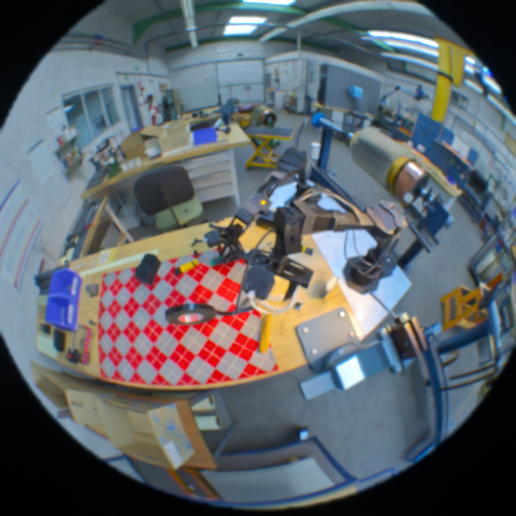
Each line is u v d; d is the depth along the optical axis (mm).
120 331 462
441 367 490
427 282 1336
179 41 3562
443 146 1332
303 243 736
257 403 841
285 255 334
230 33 4120
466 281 1175
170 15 1217
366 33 2010
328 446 475
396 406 579
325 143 1793
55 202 813
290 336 495
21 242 326
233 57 5686
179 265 674
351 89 2609
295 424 692
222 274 649
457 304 841
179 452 163
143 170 1368
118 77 1576
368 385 823
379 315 592
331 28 2770
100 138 1607
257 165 2613
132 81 2197
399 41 1325
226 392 898
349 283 700
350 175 2672
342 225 332
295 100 5418
